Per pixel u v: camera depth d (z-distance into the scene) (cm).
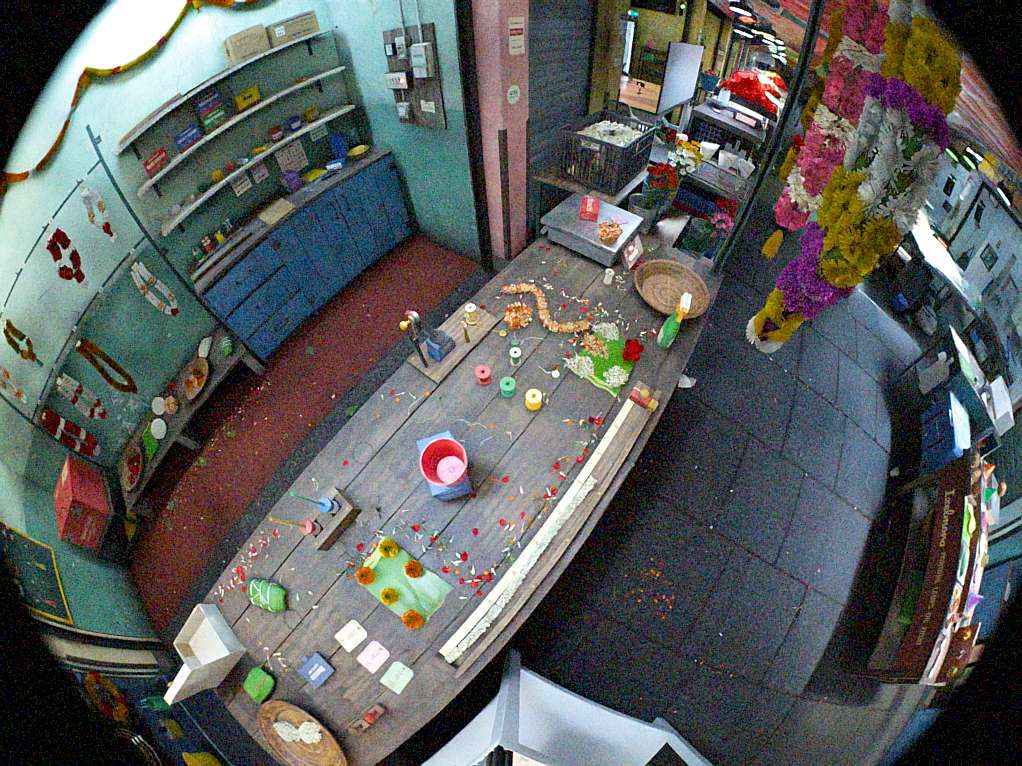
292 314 191.6
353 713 51.4
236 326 157.3
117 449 120.8
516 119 137.5
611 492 87.0
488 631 67.4
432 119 150.4
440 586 73.8
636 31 415.1
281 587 68.3
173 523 131.1
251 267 149.0
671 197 175.4
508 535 81.7
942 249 146.8
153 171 81.7
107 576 71.9
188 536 129.0
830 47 27.3
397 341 201.5
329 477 88.9
